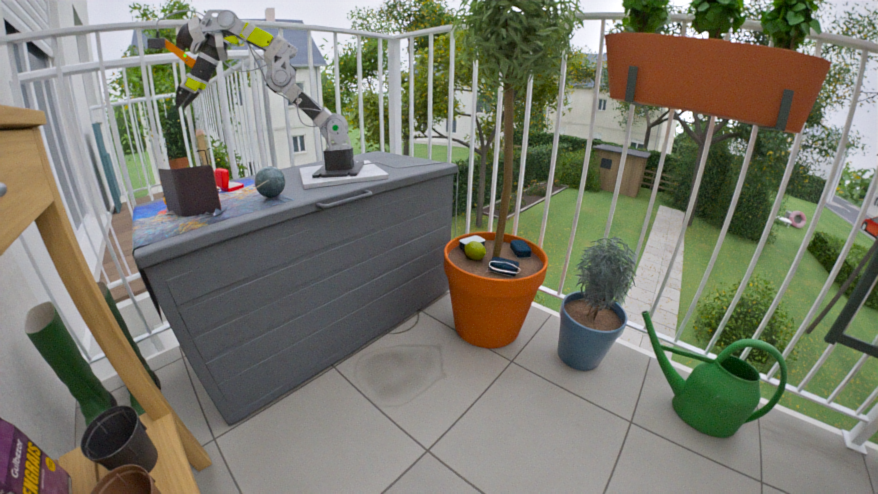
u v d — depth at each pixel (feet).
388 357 3.151
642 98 1.934
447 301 4.074
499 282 2.728
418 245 3.433
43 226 0.890
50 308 1.682
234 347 2.095
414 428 2.411
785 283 1.944
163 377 2.564
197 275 1.752
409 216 3.190
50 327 1.520
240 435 2.173
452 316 3.795
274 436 2.219
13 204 0.550
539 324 3.657
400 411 2.561
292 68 2.292
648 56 1.780
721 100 1.577
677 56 1.652
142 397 1.418
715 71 1.529
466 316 3.145
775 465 1.685
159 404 1.512
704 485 1.720
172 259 1.607
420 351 3.246
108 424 1.185
